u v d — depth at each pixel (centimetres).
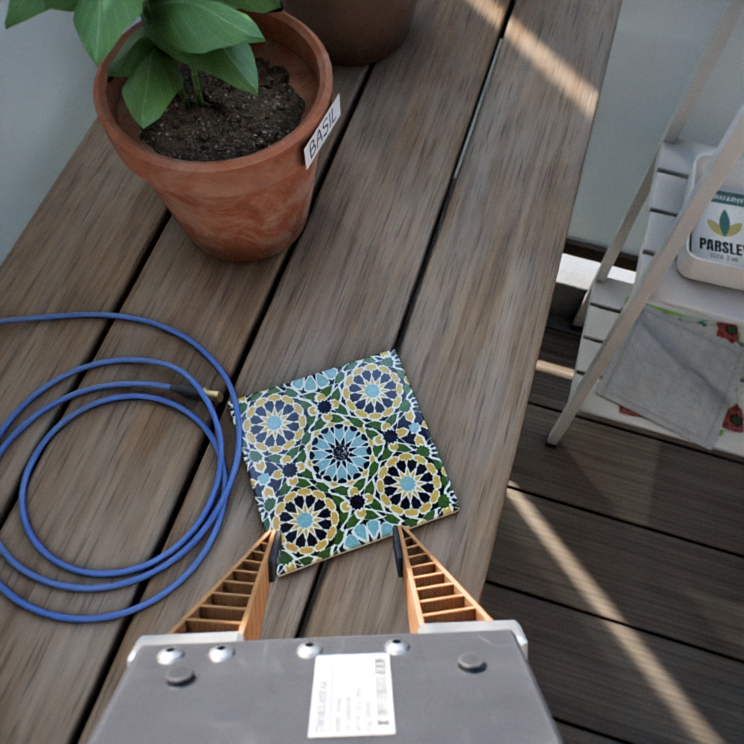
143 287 48.0
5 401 44.2
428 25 59.6
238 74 34.9
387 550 40.8
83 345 46.0
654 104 92.0
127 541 40.7
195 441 43.4
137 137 41.5
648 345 112.9
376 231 50.4
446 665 16.9
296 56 44.1
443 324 47.3
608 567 114.0
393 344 46.7
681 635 109.8
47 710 36.9
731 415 108.2
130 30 41.8
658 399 108.9
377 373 44.8
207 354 45.4
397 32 55.9
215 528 40.7
